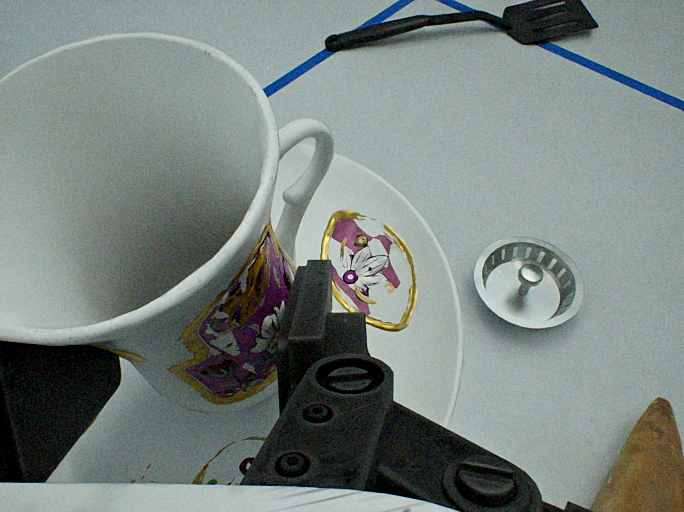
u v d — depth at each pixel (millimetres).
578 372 386
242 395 114
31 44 640
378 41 621
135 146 98
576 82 568
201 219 121
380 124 541
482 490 55
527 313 408
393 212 146
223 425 128
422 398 124
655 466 309
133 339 71
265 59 608
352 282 143
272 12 662
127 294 119
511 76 577
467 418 370
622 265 437
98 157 96
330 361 74
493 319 413
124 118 93
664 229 456
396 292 139
